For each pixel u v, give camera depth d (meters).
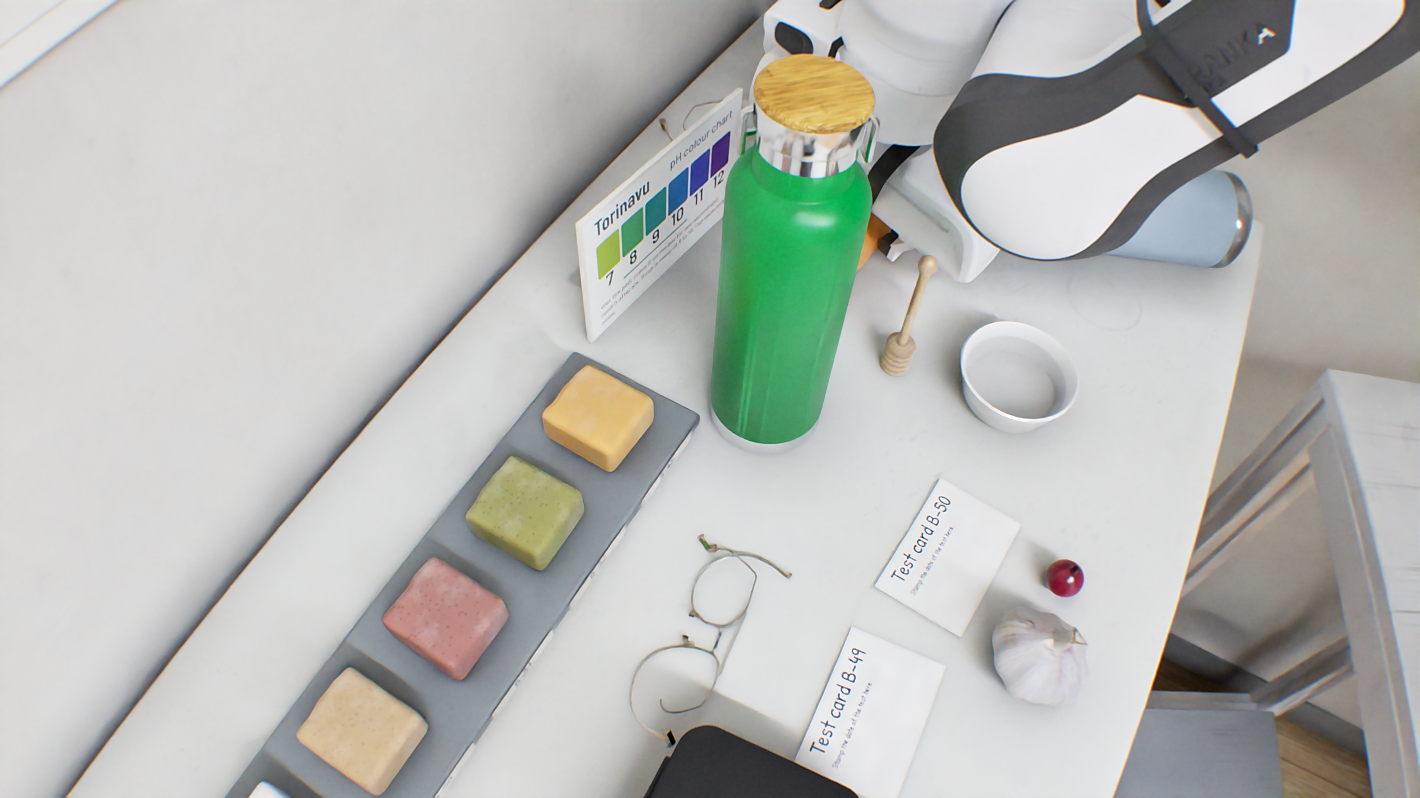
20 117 0.289
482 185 0.610
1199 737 1.092
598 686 0.506
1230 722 1.103
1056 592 0.534
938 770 0.487
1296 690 1.121
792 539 0.561
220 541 0.518
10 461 0.350
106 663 0.459
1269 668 1.287
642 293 0.660
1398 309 0.762
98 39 0.305
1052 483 0.591
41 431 0.362
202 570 0.512
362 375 0.584
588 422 0.556
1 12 0.258
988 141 0.368
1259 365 0.910
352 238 0.513
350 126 0.467
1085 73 0.332
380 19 0.447
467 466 0.578
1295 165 0.728
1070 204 0.364
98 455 0.401
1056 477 0.593
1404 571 0.517
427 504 0.562
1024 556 0.561
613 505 0.557
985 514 0.574
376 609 0.512
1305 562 1.081
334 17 0.417
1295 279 0.811
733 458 0.591
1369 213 0.715
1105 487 0.591
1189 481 0.596
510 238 0.677
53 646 0.414
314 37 0.412
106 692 0.467
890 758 0.488
